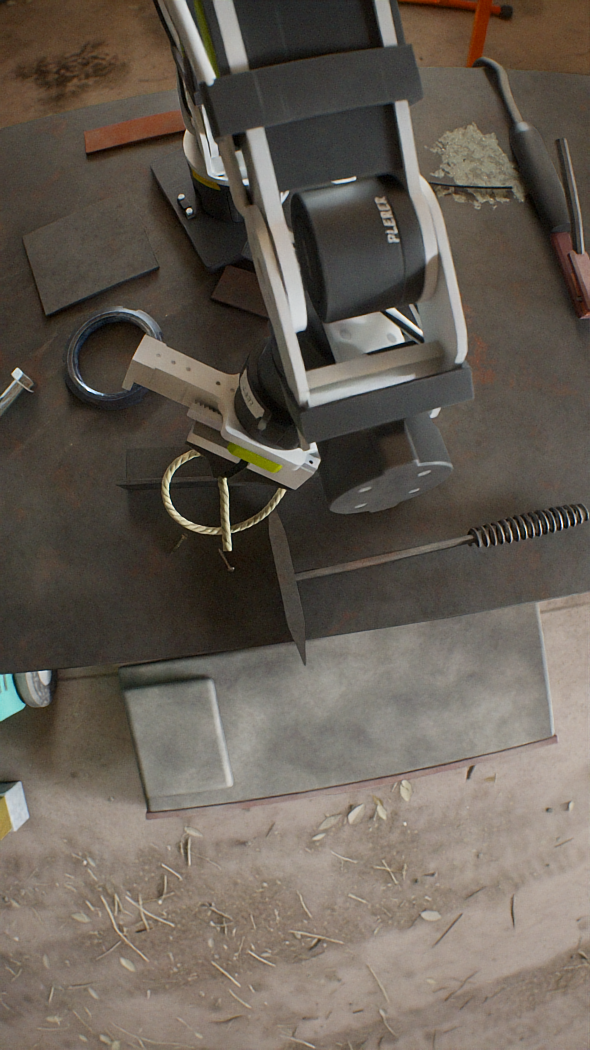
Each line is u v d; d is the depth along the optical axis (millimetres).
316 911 1334
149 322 508
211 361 519
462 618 1267
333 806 1346
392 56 165
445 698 1260
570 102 532
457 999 1320
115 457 516
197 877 1339
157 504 514
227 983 1325
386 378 244
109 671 1361
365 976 1325
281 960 1328
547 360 519
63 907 1334
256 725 1258
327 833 1343
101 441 516
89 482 515
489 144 528
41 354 520
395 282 210
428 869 1338
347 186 202
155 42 1435
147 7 1443
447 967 1325
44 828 1344
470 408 517
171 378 339
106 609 510
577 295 506
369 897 1335
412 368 241
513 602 510
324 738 1257
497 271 522
